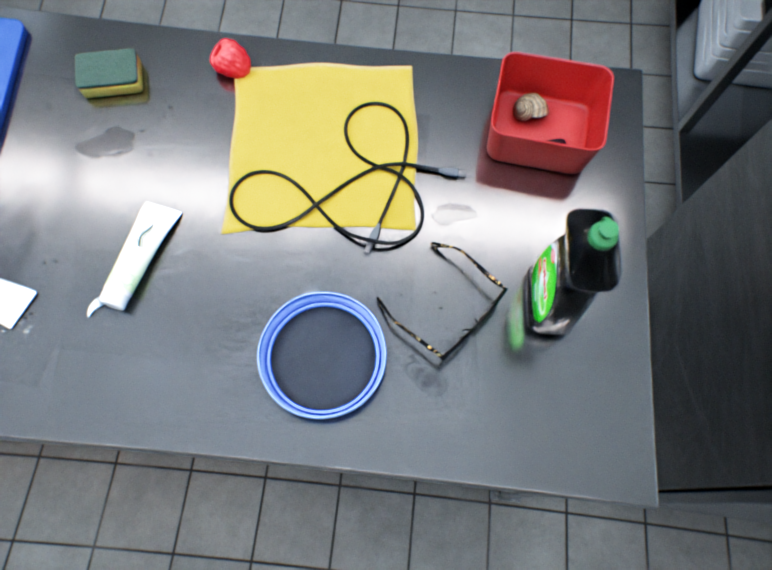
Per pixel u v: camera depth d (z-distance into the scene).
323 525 1.696
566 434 0.898
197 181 1.028
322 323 0.945
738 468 1.188
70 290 0.966
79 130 1.058
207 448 0.890
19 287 0.955
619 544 1.686
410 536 1.688
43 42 1.114
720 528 1.702
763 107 1.896
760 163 1.215
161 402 0.911
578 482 0.877
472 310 0.958
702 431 1.327
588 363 0.932
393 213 1.010
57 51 1.108
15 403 0.911
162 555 1.673
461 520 1.702
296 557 1.671
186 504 1.713
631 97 1.084
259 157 1.042
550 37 2.225
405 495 1.722
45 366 0.928
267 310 0.957
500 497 1.718
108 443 0.892
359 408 0.909
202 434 0.896
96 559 1.671
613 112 1.074
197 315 0.954
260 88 1.086
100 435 0.896
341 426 0.900
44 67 1.097
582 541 1.688
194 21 2.240
